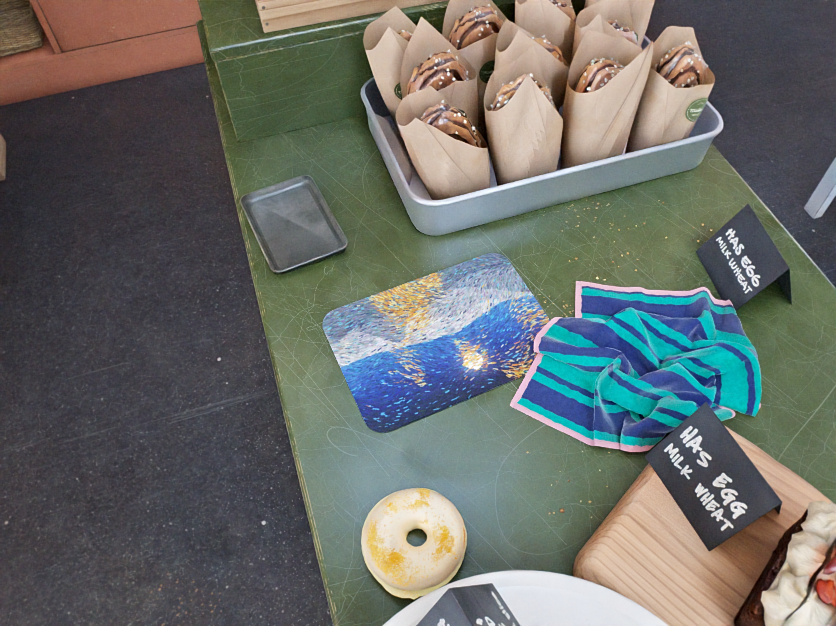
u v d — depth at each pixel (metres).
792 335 0.745
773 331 0.748
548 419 0.688
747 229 0.755
